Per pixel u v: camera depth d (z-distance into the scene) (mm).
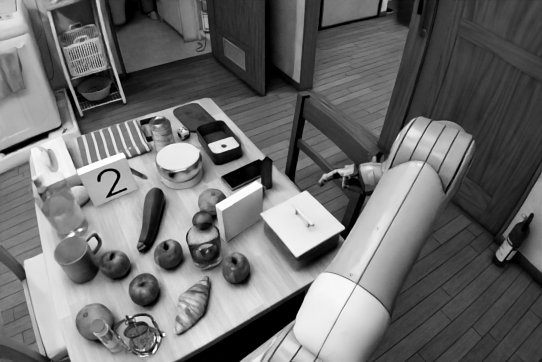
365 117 2539
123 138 1198
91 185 928
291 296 798
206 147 1117
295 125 1312
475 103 1589
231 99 2716
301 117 1283
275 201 993
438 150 378
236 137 1131
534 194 1439
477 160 1697
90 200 994
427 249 1708
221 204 814
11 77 1825
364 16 3968
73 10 2361
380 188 403
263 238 899
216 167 1098
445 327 1418
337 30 3736
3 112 1982
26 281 1130
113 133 1218
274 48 2903
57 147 1088
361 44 3474
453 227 1806
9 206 1894
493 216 1718
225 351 1360
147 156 1136
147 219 893
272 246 881
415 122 400
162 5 3612
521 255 1592
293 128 1331
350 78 2963
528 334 1350
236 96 2749
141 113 2567
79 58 2278
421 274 1608
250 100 2707
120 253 798
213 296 784
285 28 2659
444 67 1658
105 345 659
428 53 1720
